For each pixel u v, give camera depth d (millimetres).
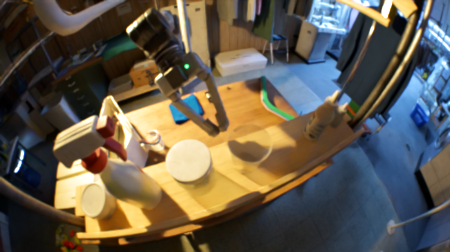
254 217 1184
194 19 1749
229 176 309
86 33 1374
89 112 1660
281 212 1198
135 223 237
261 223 1147
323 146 349
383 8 348
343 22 2459
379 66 674
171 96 304
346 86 758
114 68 1991
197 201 276
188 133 649
